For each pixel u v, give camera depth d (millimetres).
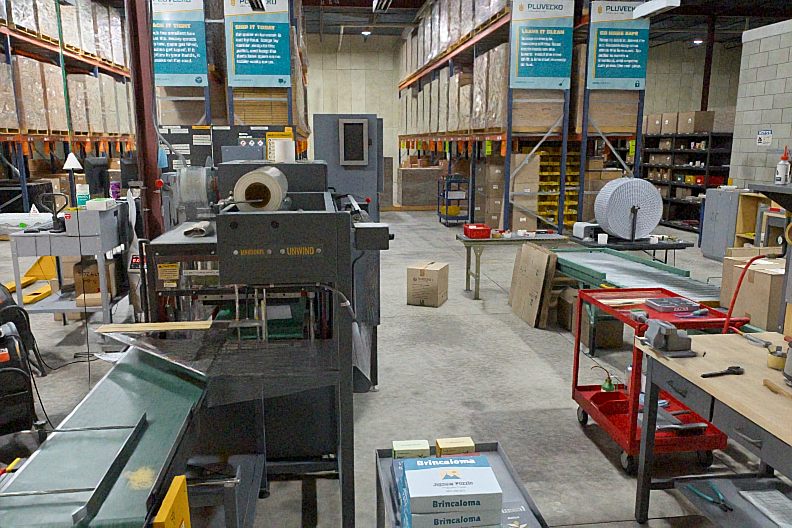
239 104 10748
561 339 5731
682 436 3409
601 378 4784
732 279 3867
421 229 12981
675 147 13167
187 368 2484
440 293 6902
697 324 3205
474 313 6605
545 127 11312
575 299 5738
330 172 4176
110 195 6211
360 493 3220
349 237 2210
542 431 3908
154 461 1954
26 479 1850
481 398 4413
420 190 16465
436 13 17002
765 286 3369
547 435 3855
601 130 11448
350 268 2233
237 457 3107
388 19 23468
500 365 5065
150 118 5797
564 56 10897
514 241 7131
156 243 3072
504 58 11000
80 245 4722
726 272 3922
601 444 3739
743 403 2140
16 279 5221
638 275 5169
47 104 13703
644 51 11049
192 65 10327
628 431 3298
